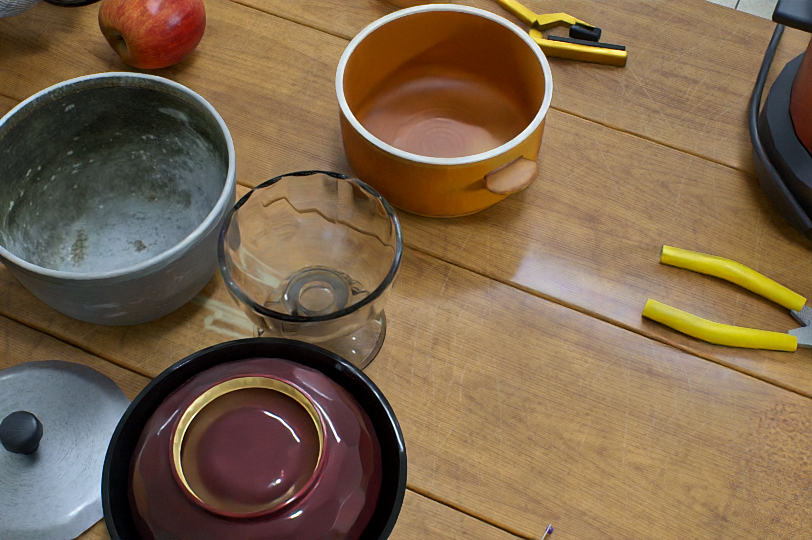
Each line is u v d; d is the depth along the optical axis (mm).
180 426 554
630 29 842
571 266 724
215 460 549
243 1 858
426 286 715
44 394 660
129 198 748
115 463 573
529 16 834
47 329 697
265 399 567
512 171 698
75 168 730
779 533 625
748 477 643
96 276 610
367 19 847
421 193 708
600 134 785
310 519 536
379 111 786
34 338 693
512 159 701
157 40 772
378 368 682
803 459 650
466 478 642
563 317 702
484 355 687
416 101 792
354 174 765
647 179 763
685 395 672
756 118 754
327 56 826
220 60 823
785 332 697
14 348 689
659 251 730
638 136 787
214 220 637
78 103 703
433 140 772
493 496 636
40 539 616
